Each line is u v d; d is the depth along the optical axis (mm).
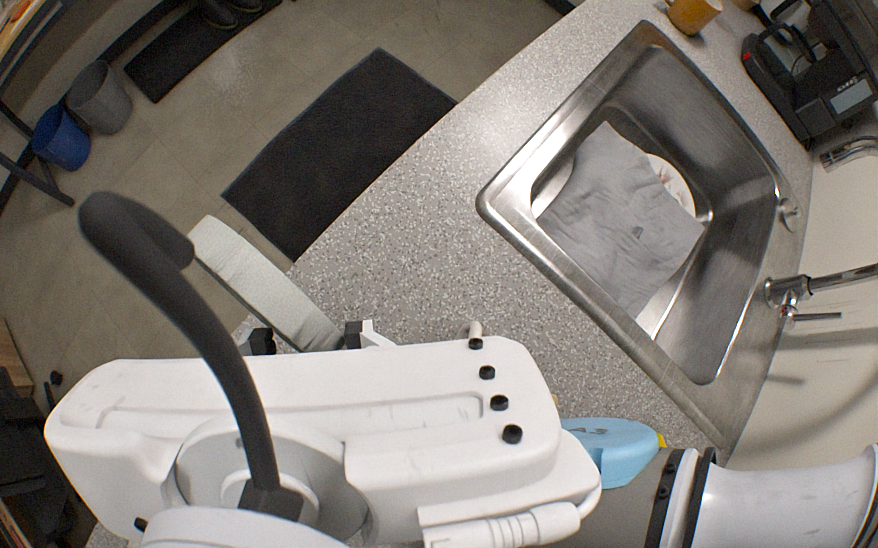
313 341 171
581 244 602
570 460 108
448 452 98
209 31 1306
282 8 1394
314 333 170
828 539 68
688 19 510
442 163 403
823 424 294
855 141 210
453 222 394
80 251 1072
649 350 410
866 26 261
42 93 887
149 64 1231
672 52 521
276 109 1311
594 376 394
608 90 467
